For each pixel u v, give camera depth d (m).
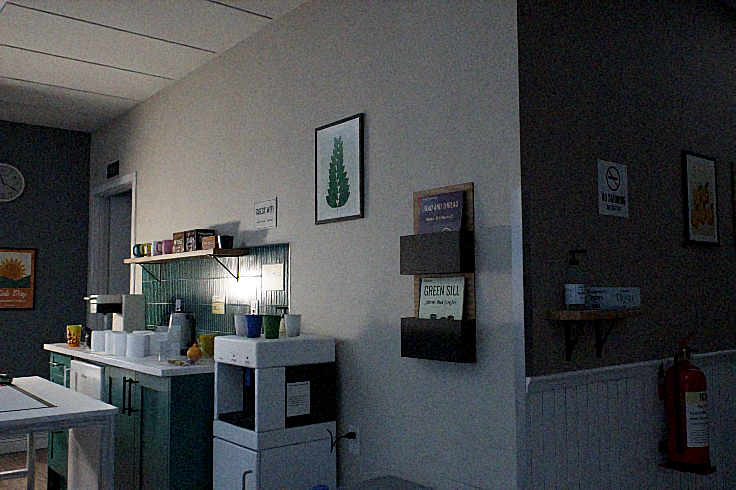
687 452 2.464
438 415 2.385
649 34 2.733
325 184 2.964
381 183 2.683
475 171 2.295
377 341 2.662
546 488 2.133
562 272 2.256
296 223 3.156
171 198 4.316
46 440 5.337
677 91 2.858
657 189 2.698
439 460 2.372
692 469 2.452
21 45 3.686
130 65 4.019
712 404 2.890
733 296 3.086
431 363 2.423
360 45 2.827
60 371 4.062
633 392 2.494
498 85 2.231
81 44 3.677
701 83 3.008
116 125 5.206
